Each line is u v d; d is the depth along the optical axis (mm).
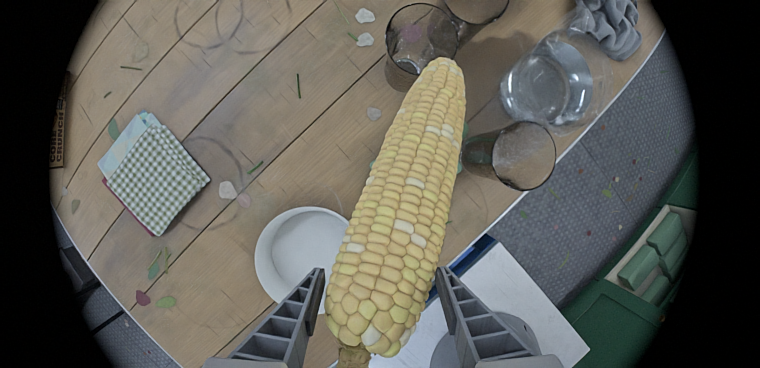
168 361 1396
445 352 520
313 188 452
